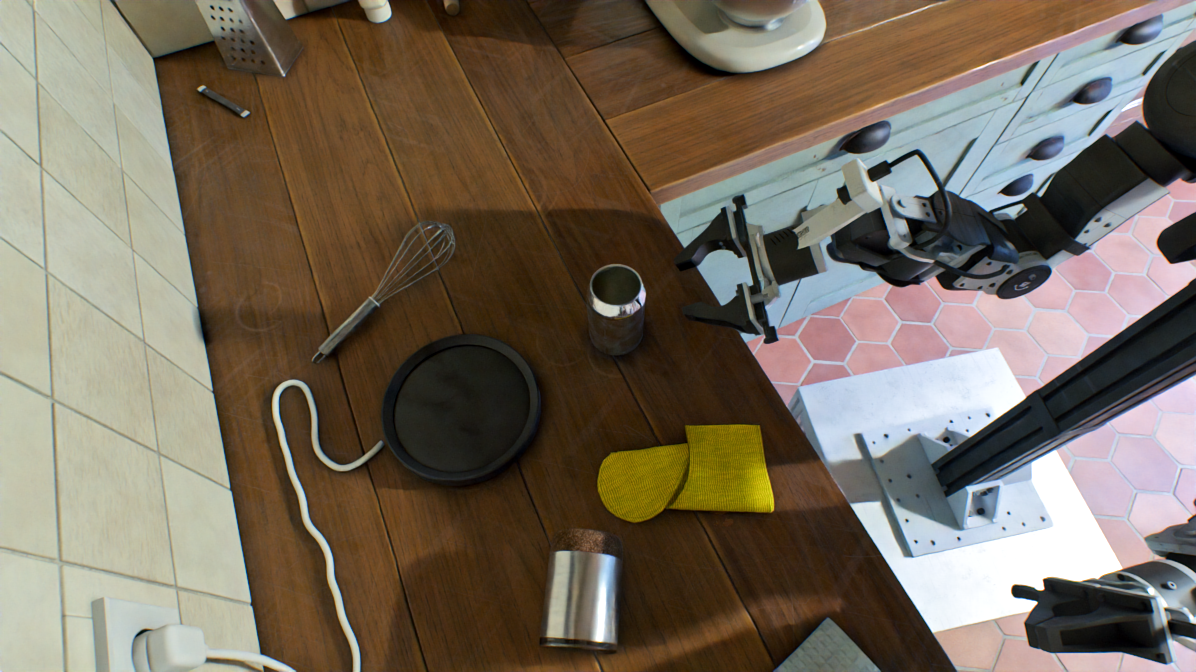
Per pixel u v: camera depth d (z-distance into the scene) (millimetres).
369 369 787
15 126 589
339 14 1114
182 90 1034
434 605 657
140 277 709
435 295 834
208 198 924
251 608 655
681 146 945
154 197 837
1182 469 1596
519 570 670
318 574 674
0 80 596
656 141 951
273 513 706
